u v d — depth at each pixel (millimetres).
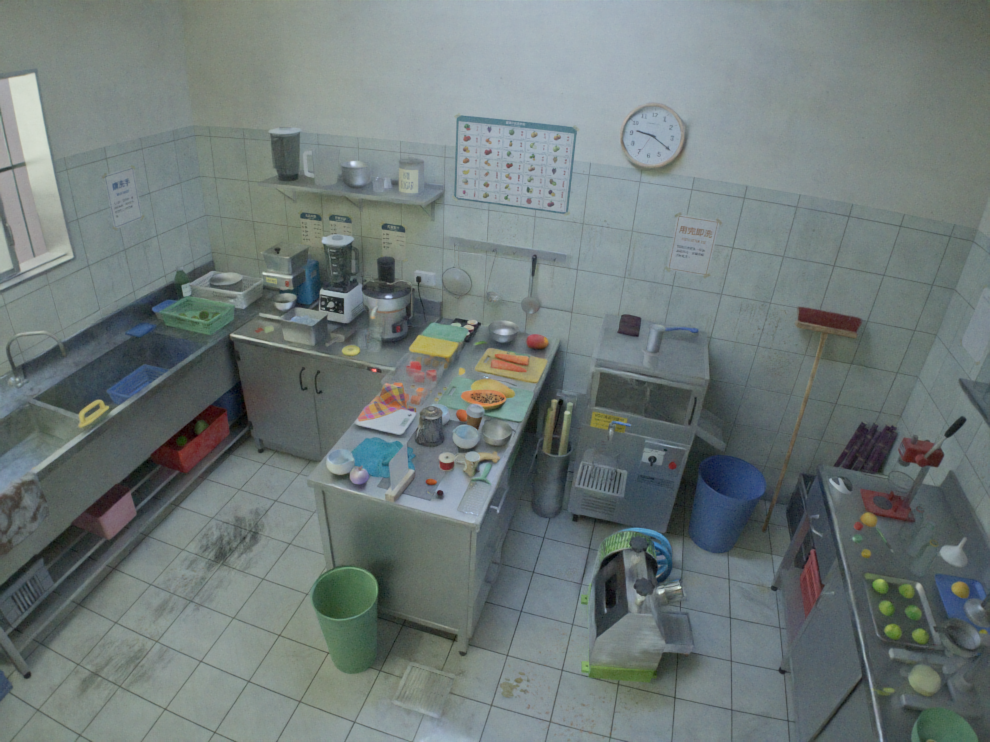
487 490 2234
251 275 3756
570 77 2708
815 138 2537
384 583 2429
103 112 2713
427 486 2233
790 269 2845
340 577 2390
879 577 1955
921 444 2141
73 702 2097
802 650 2291
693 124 2660
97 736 1997
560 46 2653
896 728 1469
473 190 3099
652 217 2917
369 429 2518
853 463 3147
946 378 2604
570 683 2430
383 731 2188
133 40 2770
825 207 2663
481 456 2377
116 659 2302
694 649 2598
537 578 2924
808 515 2637
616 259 3069
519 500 3409
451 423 2591
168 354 3190
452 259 3322
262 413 3388
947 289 2661
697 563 3058
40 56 2293
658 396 2963
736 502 2888
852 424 3128
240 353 3213
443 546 2214
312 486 2234
